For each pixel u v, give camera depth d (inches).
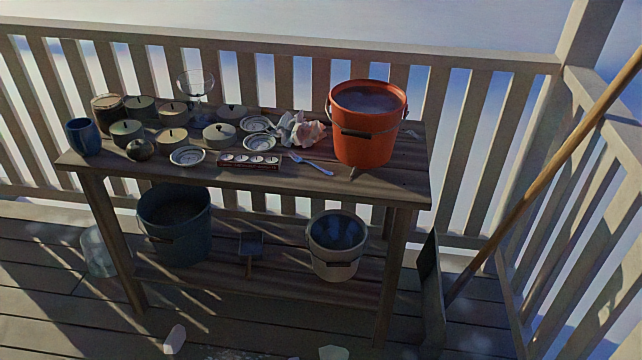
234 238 66.42
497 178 62.33
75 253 74.72
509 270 64.44
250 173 46.42
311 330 64.15
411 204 43.47
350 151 46.13
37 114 67.76
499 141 58.63
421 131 53.68
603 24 46.67
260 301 67.60
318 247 55.60
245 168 47.02
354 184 45.23
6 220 80.80
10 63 62.66
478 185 63.71
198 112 56.49
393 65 54.31
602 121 40.73
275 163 46.84
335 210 61.29
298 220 72.91
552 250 50.46
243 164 46.68
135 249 75.66
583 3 46.42
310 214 72.26
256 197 71.67
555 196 51.16
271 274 60.91
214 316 65.72
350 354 60.88
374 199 43.79
